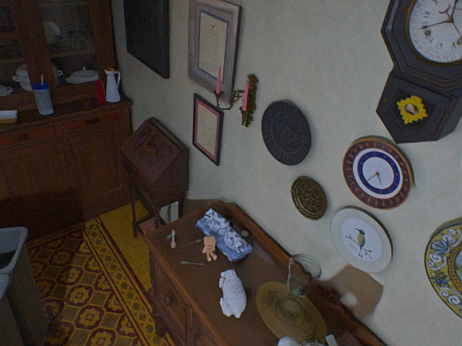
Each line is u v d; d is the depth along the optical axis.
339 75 1.179
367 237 1.268
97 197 2.979
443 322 1.145
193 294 1.506
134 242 2.858
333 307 1.476
